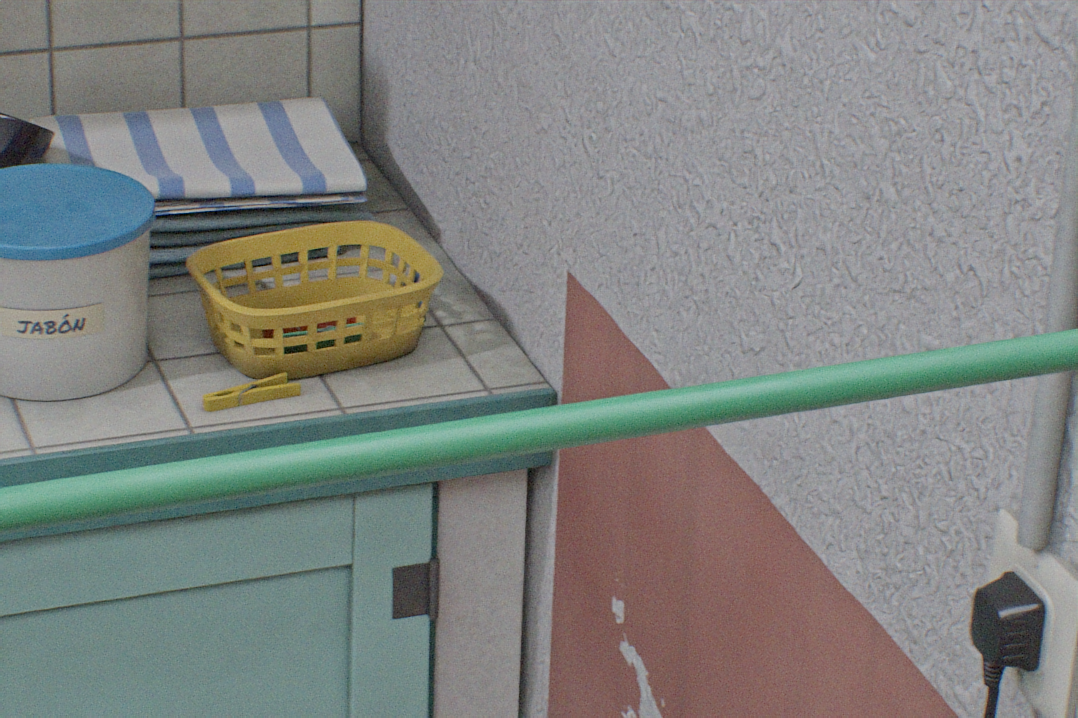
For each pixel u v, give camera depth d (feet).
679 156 5.783
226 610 6.717
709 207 5.665
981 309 4.619
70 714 6.697
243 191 7.110
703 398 0.863
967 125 4.588
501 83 6.807
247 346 6.595
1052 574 4.448
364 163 7.891
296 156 7.342
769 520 5.564
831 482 5.266
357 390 6.636
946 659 4.899
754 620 5.701
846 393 0.877
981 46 4.510
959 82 4.595
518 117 6.718
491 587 6.999
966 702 4.846
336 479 0.830
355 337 6.822
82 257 6.363
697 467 5.894
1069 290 4.251
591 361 6.435
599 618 6.600
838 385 0.877
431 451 0.836
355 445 0.829
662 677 6.247
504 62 6.767
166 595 6.642
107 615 6.611
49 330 6.430
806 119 5.174
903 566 5.017
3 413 6.469
